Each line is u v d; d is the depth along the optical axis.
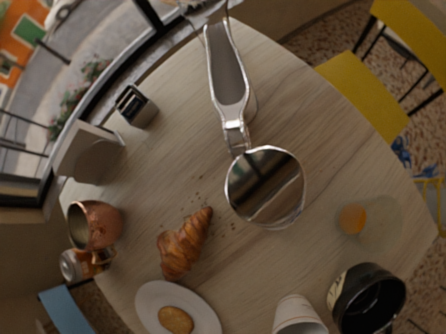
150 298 0.274
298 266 0.257
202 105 0.317
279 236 0.269
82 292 1.129
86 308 1.103
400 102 0.883
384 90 0.532
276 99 0.297
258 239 0.273
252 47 0.320
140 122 0.305
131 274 0.297
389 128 0.514
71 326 0.286
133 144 0.330
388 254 0.232
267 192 0.157
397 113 0.513
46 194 0.627
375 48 1.009
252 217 0.154
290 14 0.858
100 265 0.268
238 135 0.172
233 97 0.290
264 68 0.309
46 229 0.639
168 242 0.245
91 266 0.243
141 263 0.296
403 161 0.673
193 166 0.304
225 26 0.206
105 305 1.071
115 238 0.274
